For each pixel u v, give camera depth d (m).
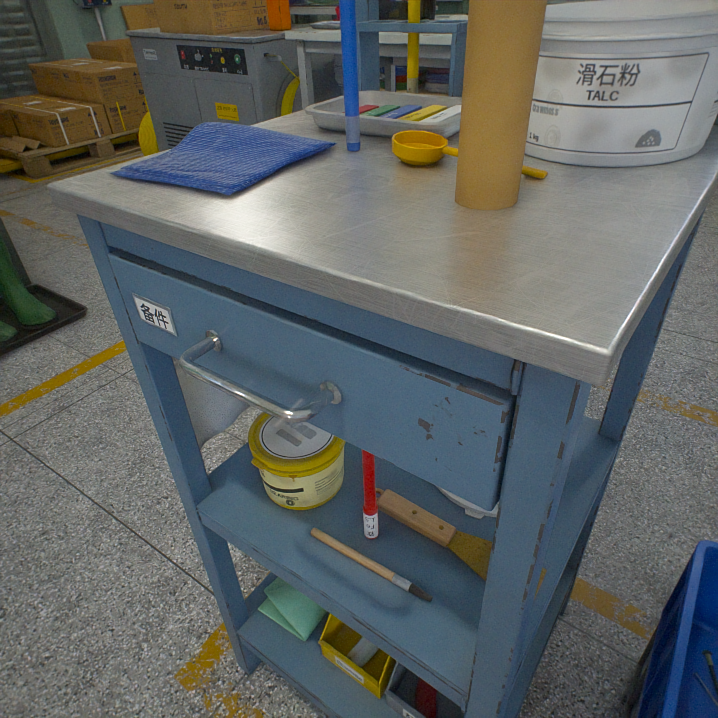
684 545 1.099
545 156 0.442
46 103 3.586
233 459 0.728
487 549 0.594
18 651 0.982
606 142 0.411
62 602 1.053
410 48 0.607
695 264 2.079
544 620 0.838
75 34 4.208
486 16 0.303
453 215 0.358
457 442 0.321
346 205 0.381
